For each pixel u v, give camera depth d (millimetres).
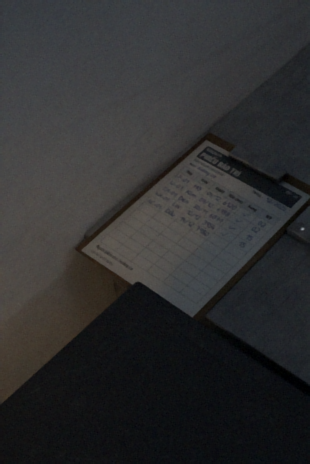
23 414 970
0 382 1388
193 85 1407
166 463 919
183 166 1441
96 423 956
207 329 1027
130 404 969
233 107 1534
